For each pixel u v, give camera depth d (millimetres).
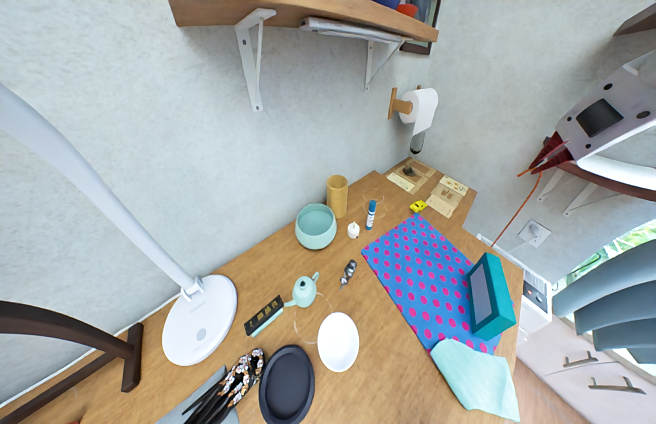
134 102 197
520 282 365
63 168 126
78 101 159
